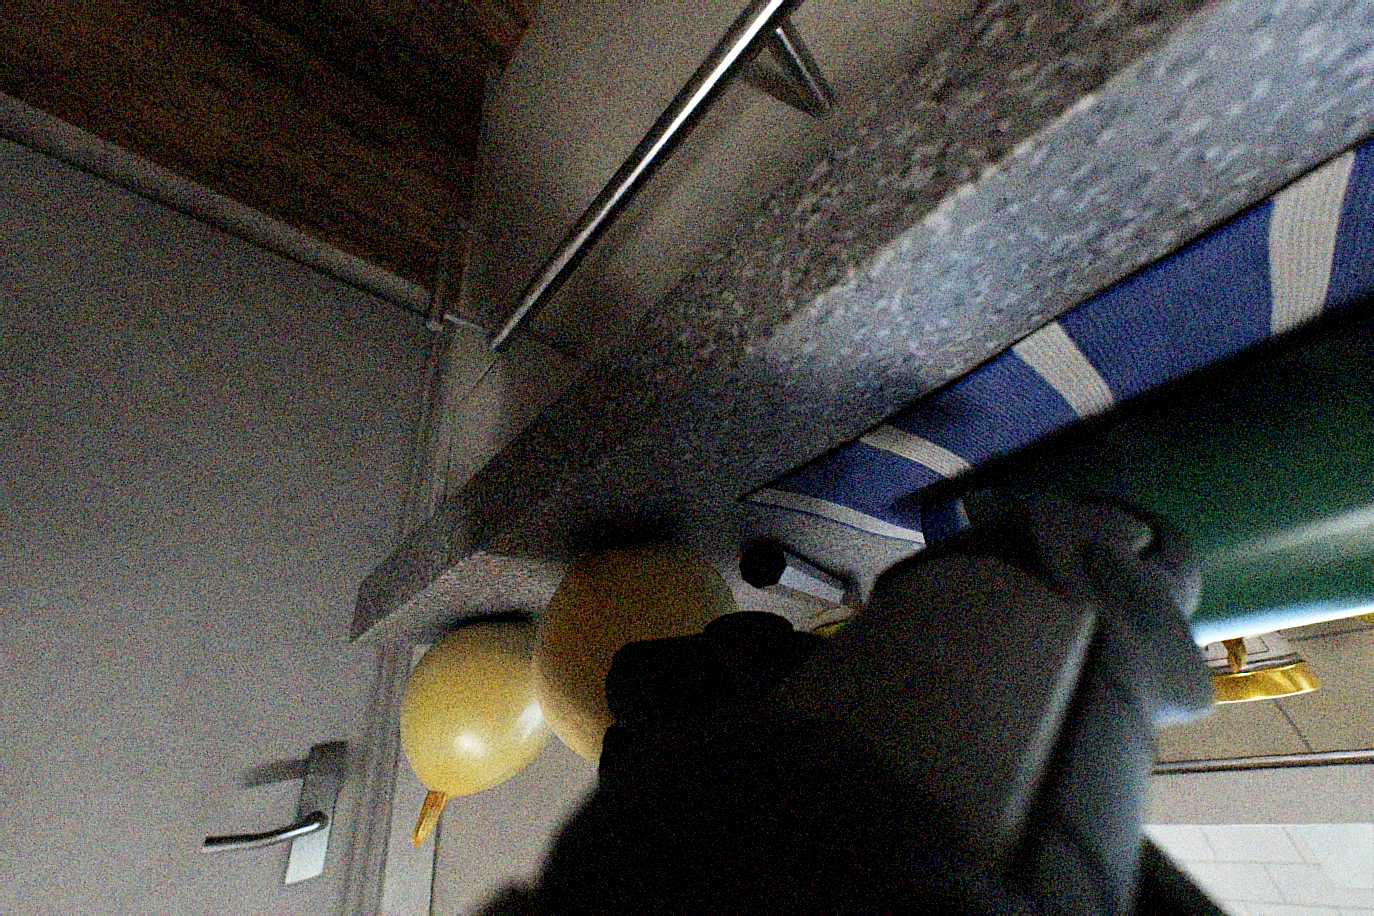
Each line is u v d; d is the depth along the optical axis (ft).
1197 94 0.241
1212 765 1.374
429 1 2.264
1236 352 0.476
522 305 0.723
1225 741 1.353
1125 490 0.471
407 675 2.349
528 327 0.766
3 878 1.515
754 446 0.490
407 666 2.367
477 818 2.277
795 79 0.522
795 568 0.787
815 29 0.611
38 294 2.227
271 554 2.391
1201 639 0.466
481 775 0.758
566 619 0.537
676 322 0.433
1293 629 1.323
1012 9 0.277
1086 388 0.488
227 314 2.771
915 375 0.424
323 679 2.306
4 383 2.018
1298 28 0.221
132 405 2.280
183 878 1.756
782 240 0.362
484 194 1.749
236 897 1.820
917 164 0.294
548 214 1.168
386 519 2.865
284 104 2.511
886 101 0.326
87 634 1.862
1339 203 0.320
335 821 2.107
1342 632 1.266
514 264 1.256
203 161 2.671
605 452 0.459
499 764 0.768
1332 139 0.279
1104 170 0.271
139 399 2.309
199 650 2.057
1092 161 0.265
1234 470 0.419
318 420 2.854
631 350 0.475
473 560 0.638
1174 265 0.342
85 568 1.938
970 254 0.310
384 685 2.390
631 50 1.066
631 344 0.478
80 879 1.609
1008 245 0.308
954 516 0.598
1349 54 0.236
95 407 2.184
